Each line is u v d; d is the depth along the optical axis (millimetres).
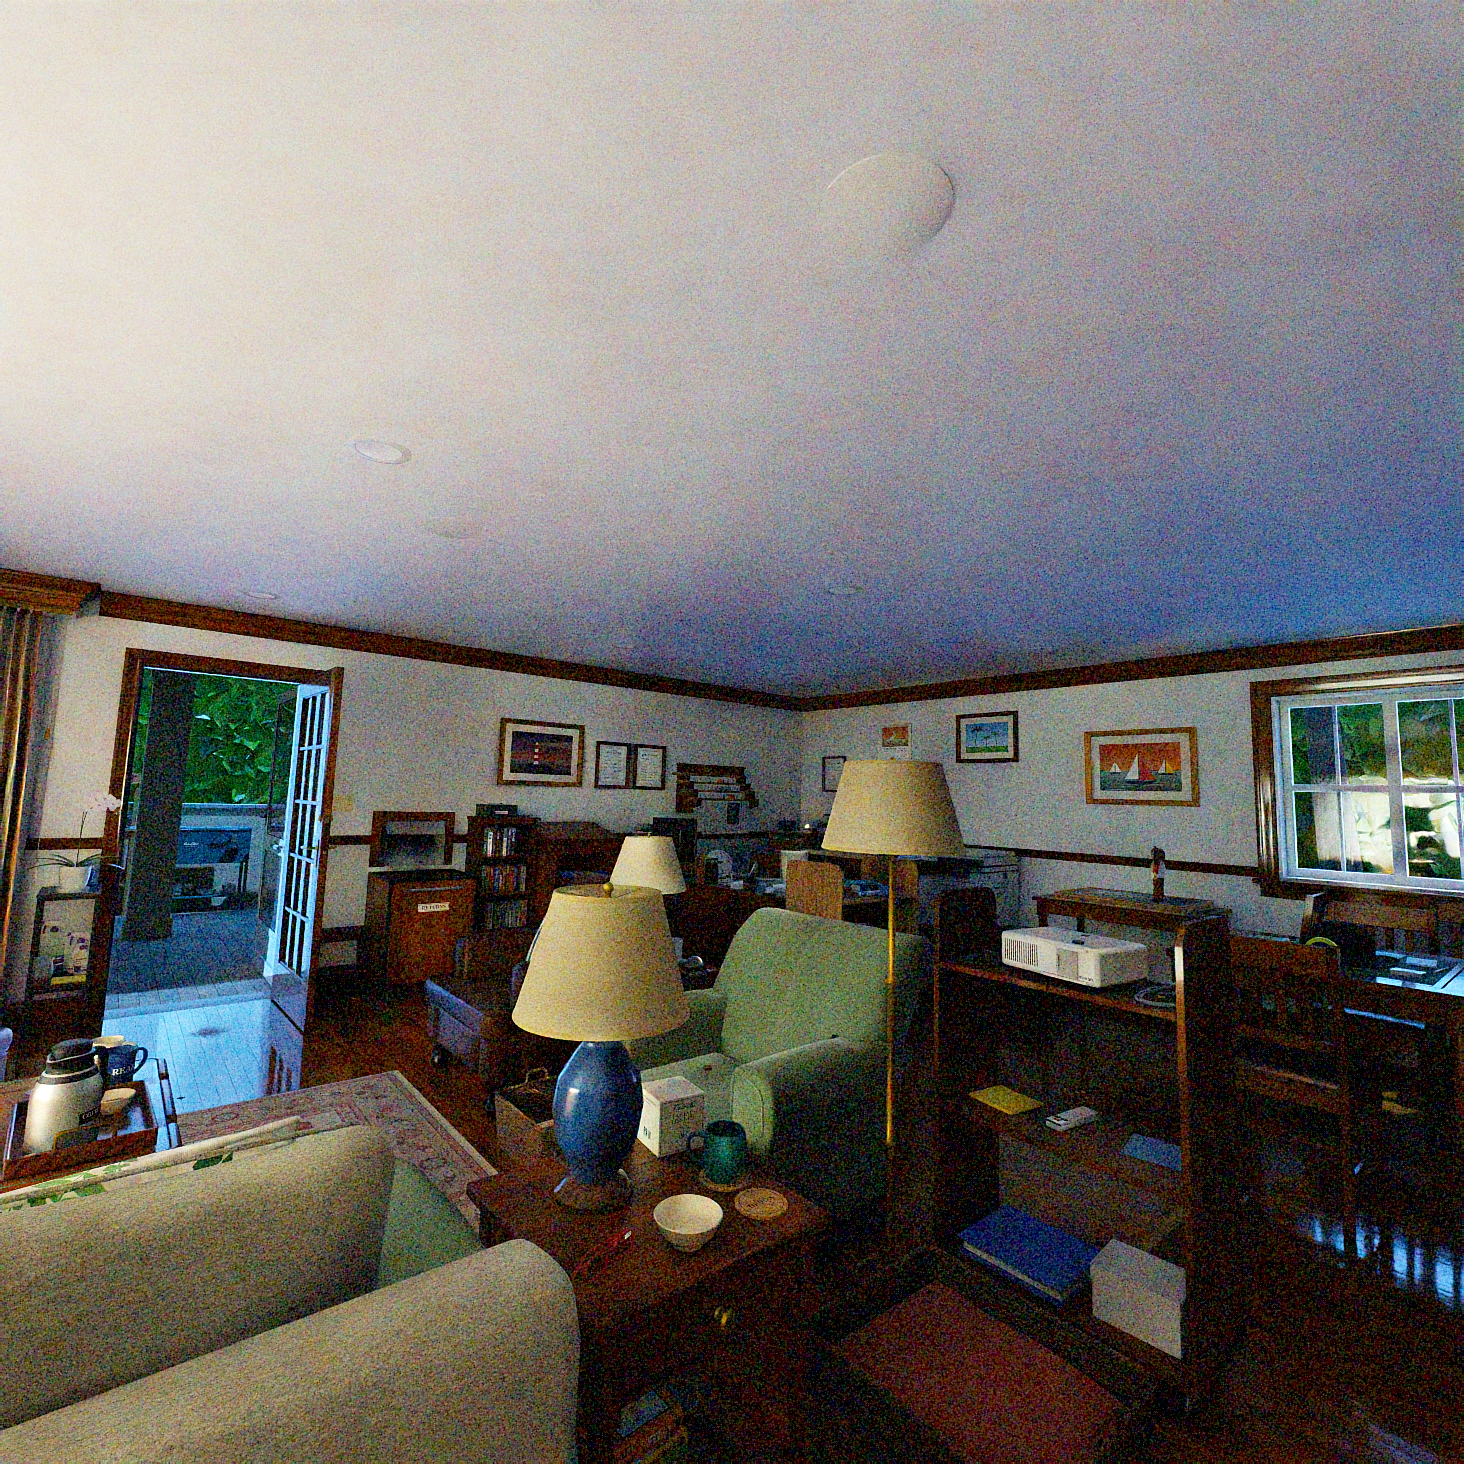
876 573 3446
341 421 2161
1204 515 2653
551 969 1338
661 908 1438
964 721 6368
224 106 1164
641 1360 1119
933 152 1207
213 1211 780
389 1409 705
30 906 3999
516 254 1465
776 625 4546
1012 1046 4182
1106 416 2003
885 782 1972
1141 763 5240
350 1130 911
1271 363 1745
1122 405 1946
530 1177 1456
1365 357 1711
